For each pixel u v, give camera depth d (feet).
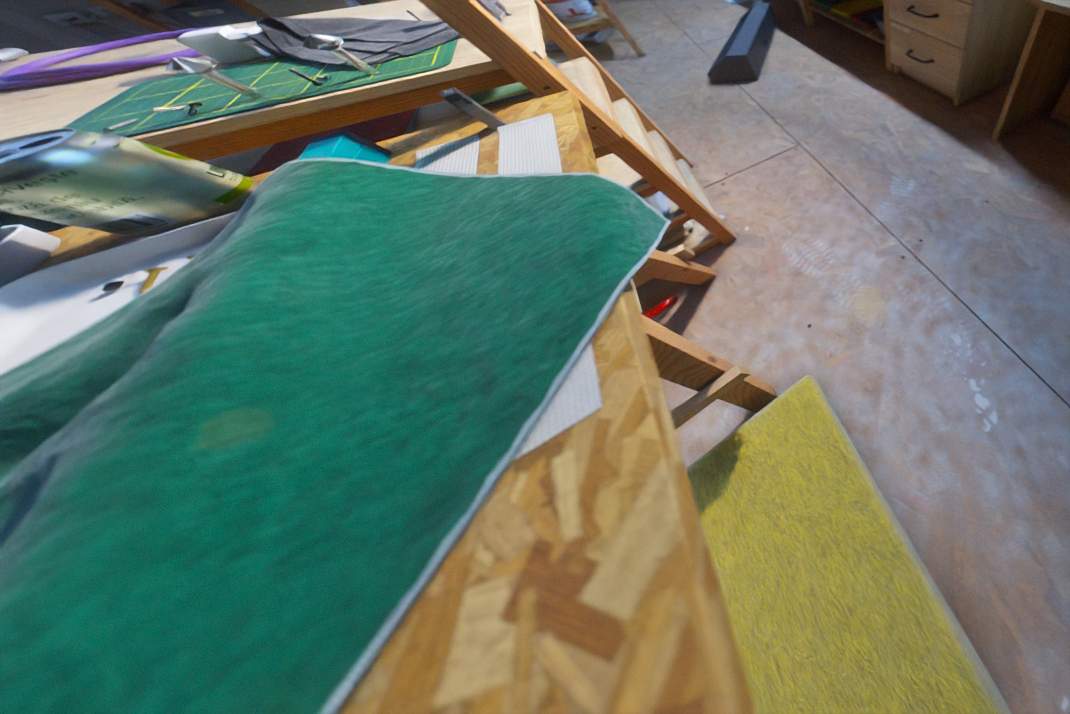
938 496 1.972
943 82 4.799
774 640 1.472
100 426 0.519
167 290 0.710
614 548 0.506
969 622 1.647
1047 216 3.471
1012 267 3.052
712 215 2.929
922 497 1.970
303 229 0.819
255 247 0.760
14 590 0.400
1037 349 2.546
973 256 3.141
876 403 2.312
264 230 0.792
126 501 0.463
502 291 0.801
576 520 0.529
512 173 1.119
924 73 5.028
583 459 0.582
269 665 0.414
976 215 3.496
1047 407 2.279
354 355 0.678
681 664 0.433
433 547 0.503
